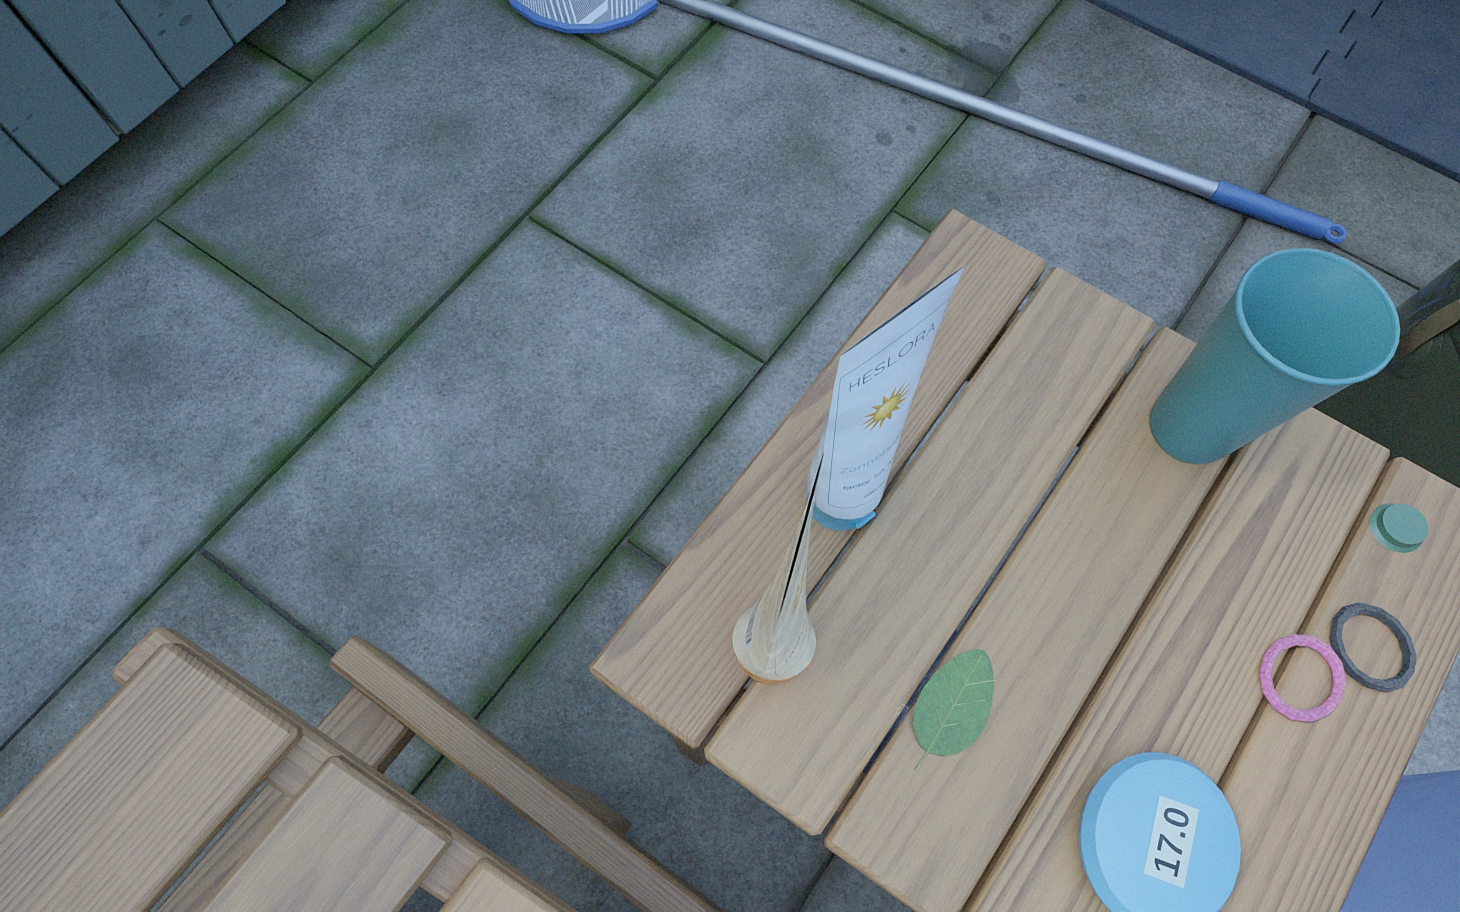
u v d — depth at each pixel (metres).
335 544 0.899
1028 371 0.484
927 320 0.316
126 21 0.927
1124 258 1.020
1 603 0.876
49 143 0.932
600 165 1.060
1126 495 0.460
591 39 1.130
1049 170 1.061
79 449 0.932
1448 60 1.107
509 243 1.022
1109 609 0.440
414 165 1.058
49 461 0.927
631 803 0.817
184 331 0.980
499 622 0.872
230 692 0.343
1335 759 0.416
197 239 1.020
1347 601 0.442
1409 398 0.792
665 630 0.435
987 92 1.112
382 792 0.358
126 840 0.327
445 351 0.974
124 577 0.886
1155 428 0.466
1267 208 1.018
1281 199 1.050
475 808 0.814
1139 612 0.451
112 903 0.324
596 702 0.847
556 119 1.083
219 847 0.567
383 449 0.934
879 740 0.419
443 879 0.376
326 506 0.912
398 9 1.150
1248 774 0.414
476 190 1.046
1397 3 1.139
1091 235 1.030
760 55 1.119
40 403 0.949
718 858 0.801
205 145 1.065
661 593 0.441
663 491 0.933
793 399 0.956
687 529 0.906
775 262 1.015
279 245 1.018
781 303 0.997
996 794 0.410
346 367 0.967
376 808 0.355
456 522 0.907
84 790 0.325
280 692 0.848
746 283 1.006
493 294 0.999
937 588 0.443
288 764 0.361
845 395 0.319
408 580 0.886
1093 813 0.389
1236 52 1.110
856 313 0.993
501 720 0.841
